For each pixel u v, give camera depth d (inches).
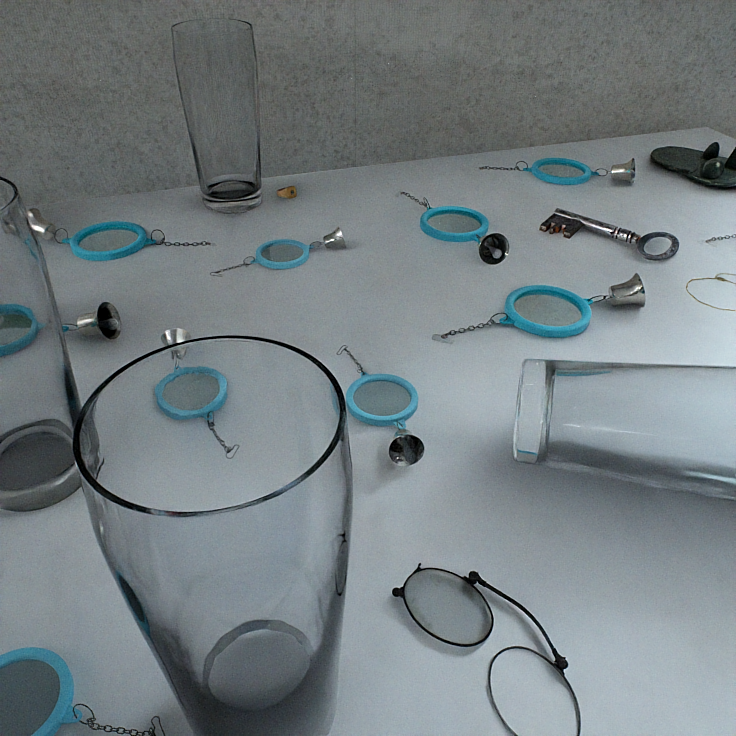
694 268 24.08
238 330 20.52
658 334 20.66
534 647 12.35
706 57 35.02
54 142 33.11
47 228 24.72
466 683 11.79
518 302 21.75
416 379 18.70
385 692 11.64
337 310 21.50
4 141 32.75
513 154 33.24
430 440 16.74
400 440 16.54
